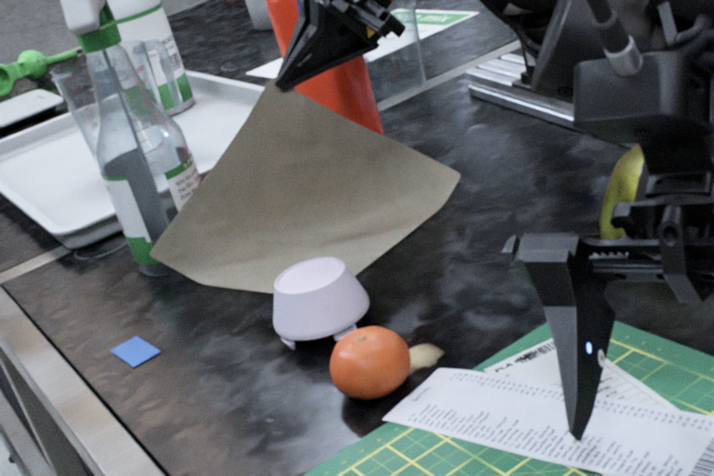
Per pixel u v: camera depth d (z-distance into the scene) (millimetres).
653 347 607
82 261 1006
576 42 461
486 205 867
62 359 817
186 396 710
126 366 776
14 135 1464
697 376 571
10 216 1208
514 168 924
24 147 1470
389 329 718
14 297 968
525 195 864
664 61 383
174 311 842
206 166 1084
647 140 429
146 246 902
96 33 844
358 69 948
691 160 435
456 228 841
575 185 855
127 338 820
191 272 882
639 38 459
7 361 1036
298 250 880
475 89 1133
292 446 620
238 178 852
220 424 665
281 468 603
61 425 756
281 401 670
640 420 547
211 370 734
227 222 876
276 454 617
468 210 867
